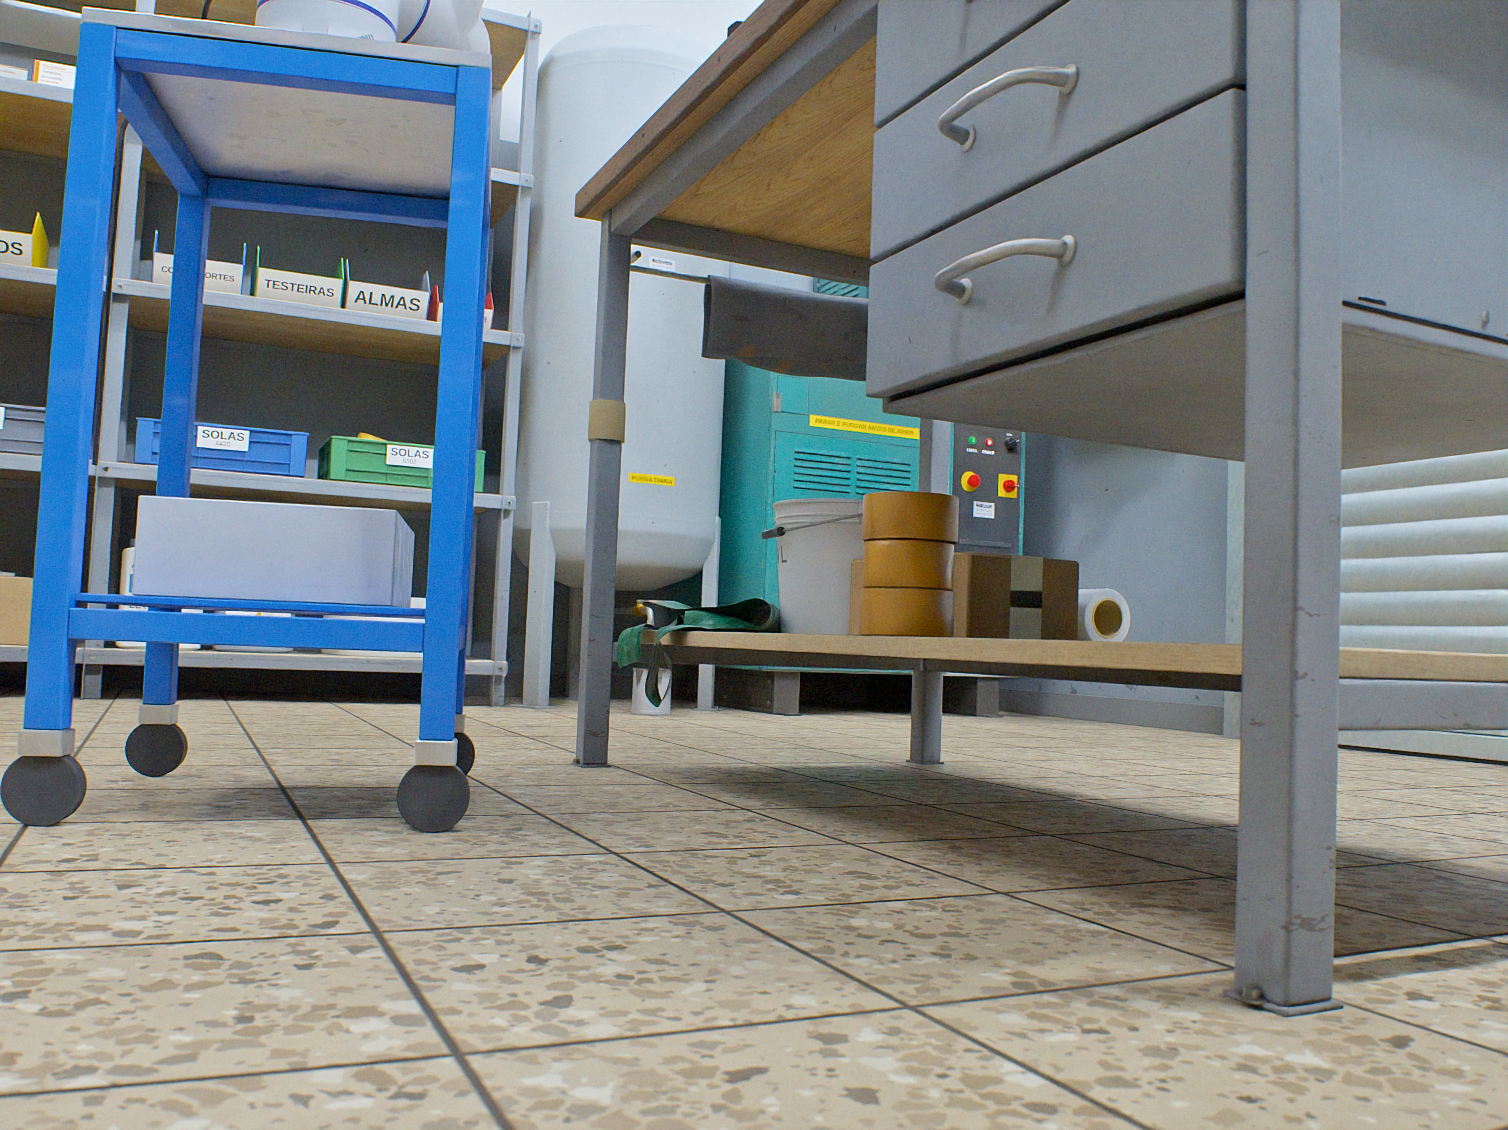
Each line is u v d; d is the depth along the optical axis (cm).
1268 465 72.2
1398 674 79.8
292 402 355.6
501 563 329.7
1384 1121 52.7
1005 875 109.5
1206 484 334.0
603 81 333.3
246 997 64.6
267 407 352.5
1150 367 93.0
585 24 398.5
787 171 173.3
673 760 201.8
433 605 120.7
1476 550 256.4
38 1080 51.3
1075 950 82.5
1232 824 148.1
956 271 94.4
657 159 170.7
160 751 152.4
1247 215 74.7
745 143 164.0
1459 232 84.2
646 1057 58.2
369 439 321.4
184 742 153.7
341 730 232.3
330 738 215.0
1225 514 327.3
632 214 182.0
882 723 319.8
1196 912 96.0
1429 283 82.6
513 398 332.7
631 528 326.6
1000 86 91.0
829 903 94.9
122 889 88.6
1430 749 261.7
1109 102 86.0
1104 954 81.6
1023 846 126.2
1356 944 86.5
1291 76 72.1
